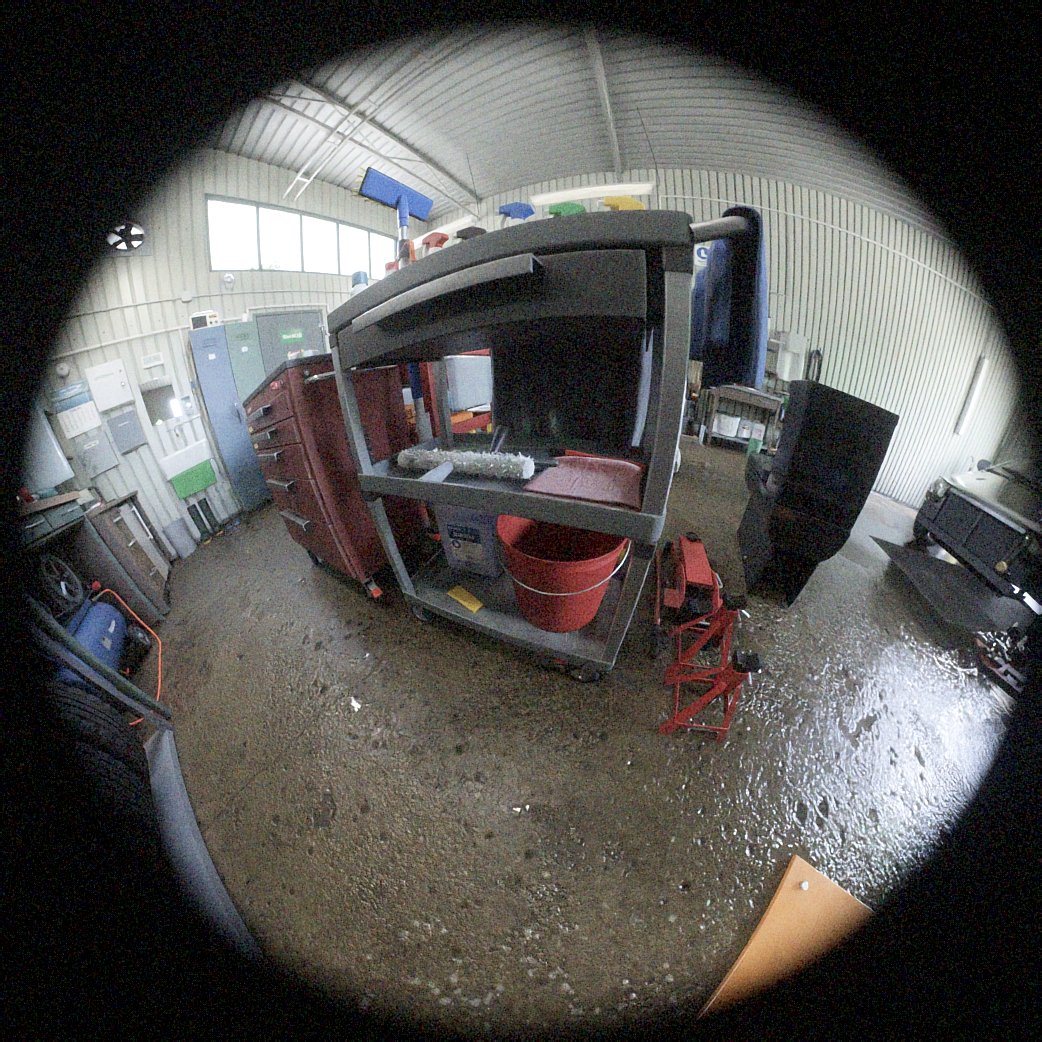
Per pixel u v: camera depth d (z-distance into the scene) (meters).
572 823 0.335
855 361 1.391
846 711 0.338
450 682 0.642
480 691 0.623
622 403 0.561
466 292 0.230
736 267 0.166
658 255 0.162
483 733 0.524
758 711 0.460
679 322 0.183
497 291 0.221
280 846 0.170
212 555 1.120
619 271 0.170
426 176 1.315
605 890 0.201
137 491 0.669
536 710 0.578
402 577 0.674
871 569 0.784
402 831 0.295
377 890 0.169
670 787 0.368
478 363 1.010
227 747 0.303
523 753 0.482
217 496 1.452
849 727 0.298
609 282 0.181
